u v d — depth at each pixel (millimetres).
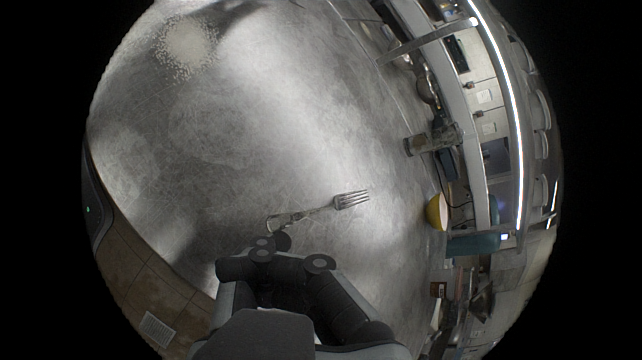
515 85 298
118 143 116
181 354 543
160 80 151
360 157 388
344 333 76
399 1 407
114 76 102
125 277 510
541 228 2502
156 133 148
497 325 1886
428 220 620
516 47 240
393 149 518
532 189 393
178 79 168
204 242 167
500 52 294
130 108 126
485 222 761
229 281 110
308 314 118
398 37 2578
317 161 301
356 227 338
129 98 124
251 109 234
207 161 185
